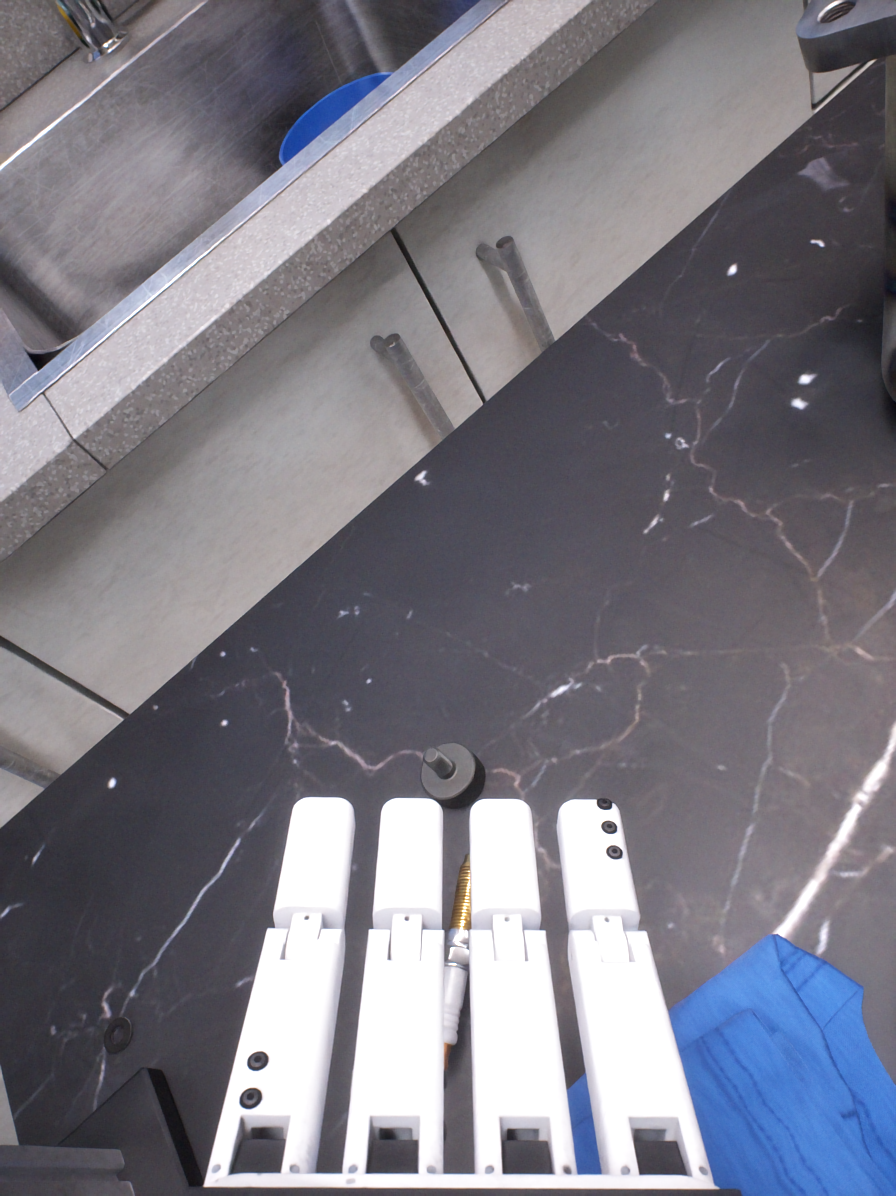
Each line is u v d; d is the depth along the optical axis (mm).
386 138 512
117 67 779
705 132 634
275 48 831
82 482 491
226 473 566
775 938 286
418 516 465
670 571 386
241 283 489
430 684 405
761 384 420
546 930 325
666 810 331
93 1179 318
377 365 586
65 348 536
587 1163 268
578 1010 162
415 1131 137
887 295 373
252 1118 136
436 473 477
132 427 489
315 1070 143
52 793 464
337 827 189
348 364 573
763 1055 264
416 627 426
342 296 544
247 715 439
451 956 318
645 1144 134
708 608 369
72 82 815
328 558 475
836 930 288
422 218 545
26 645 553
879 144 475
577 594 399
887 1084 261
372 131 523
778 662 344
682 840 323
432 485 473
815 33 288
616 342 475
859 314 419
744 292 457
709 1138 263
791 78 652
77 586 550
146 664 614
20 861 448
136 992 381
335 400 582
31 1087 376
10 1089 380
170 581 587
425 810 193
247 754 426
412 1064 143
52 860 440
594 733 359
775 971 280
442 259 569
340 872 181
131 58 777
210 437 546
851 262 438
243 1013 356
